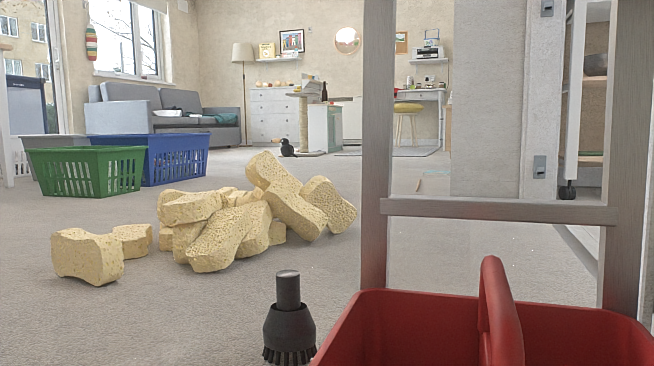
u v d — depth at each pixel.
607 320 0.449
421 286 0.822
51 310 0.738
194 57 6.862
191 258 0.897
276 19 6.495
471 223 1.331
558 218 0.451
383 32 0.467
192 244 0.935
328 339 0.400
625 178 0.426
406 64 5.995
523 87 1.687
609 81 0.424
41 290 0.831
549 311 0.466
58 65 4.657
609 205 0.435
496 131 1.739
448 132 3.687
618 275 0.446
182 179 2.510
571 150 1.647
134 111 4.582
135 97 5.134
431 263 0.956
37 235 1.263
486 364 0.361
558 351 0.466
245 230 0.998
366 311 0.516
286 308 0.556
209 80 6.976
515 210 0.462
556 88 1.614
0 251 1.102
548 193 1.668
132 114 4.595
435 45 5.636
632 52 0.403
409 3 5.881
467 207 0.477
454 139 1.793
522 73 1.683
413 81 5.690
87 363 0.570
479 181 1.783
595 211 0.439
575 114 1.628
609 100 0.425
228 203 1.287
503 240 1.134
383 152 0.495
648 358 0.387
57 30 4.658
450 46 5.789
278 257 1.017
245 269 0.935
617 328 0.442
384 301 0.519
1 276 0.914
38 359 0.582
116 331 0.658
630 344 0.426
